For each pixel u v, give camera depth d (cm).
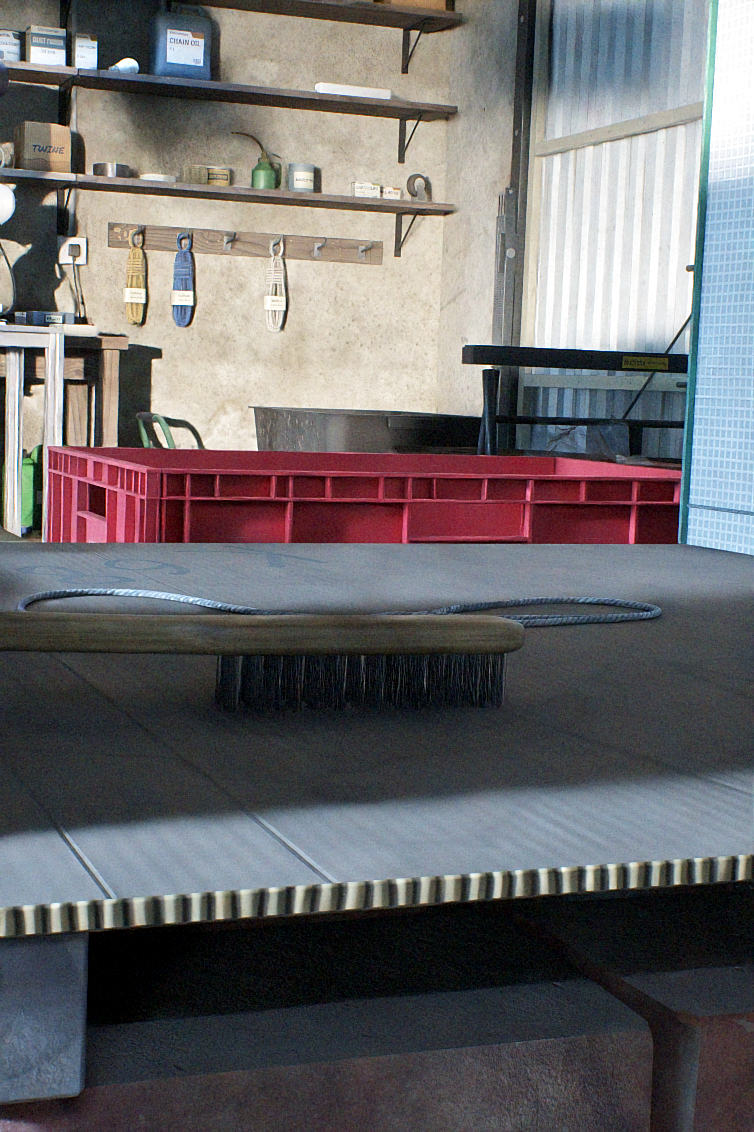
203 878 46.0
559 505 162.2
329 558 129.6
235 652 68.0
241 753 61.4
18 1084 44.1
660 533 166.5
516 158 564.6
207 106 587.0
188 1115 47.1
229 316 597.6
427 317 623.2
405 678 72.6
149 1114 46.7
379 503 155.4
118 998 52.2
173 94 576.8
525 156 562.5
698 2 477.3
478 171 593.7
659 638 94.1
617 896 66.1
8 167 566.3
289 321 605.3
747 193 143.4
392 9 580.1
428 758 61.7
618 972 56.5
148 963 55.4
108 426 534.6
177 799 54.4
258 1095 47.7
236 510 150.6
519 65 562.5
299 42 595.7
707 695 76.9
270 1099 47.8
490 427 360.0
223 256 594.6
